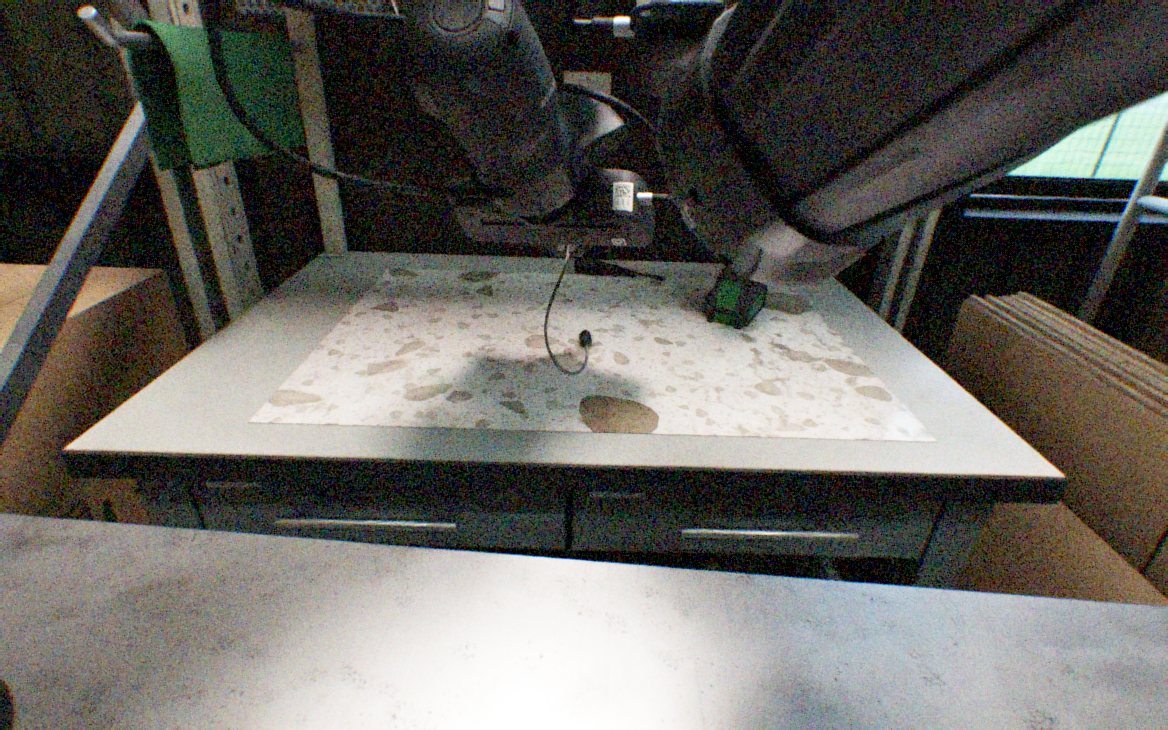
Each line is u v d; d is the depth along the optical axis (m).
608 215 0.526
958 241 1.219
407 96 0.955
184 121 0.593
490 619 0.380
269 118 0.753
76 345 0.822
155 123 0.612
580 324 0.800
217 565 0.412
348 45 0.922
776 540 0.548
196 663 0.346
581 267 0.977
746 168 0.160
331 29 0.912
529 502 0.583
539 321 0.804
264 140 0.384
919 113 0.099
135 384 0.936
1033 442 0.831
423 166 1.006
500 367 0.682
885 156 0.111
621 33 0.373
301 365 0.670
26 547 0.421
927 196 0.192
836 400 0.640
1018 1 0.073
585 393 0.635
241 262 1.023
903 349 0.766
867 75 0.103
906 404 0.640
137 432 0.546
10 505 0.732
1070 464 0.768
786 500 0.582
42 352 0.680
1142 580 0.670
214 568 0.410
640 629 0.377
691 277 0.995
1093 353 0.796
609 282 0.955
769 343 0.766
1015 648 0.374
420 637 0.367
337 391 0.621
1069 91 0.075
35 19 1.036
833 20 0.100
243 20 0.906
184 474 0.529
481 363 0.689
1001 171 0.180
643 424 0.585
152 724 0.314
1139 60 0.066
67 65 1.069
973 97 0.086
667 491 0.538
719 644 0.370
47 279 0.700
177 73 0.577
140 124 0.824
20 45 1.055
